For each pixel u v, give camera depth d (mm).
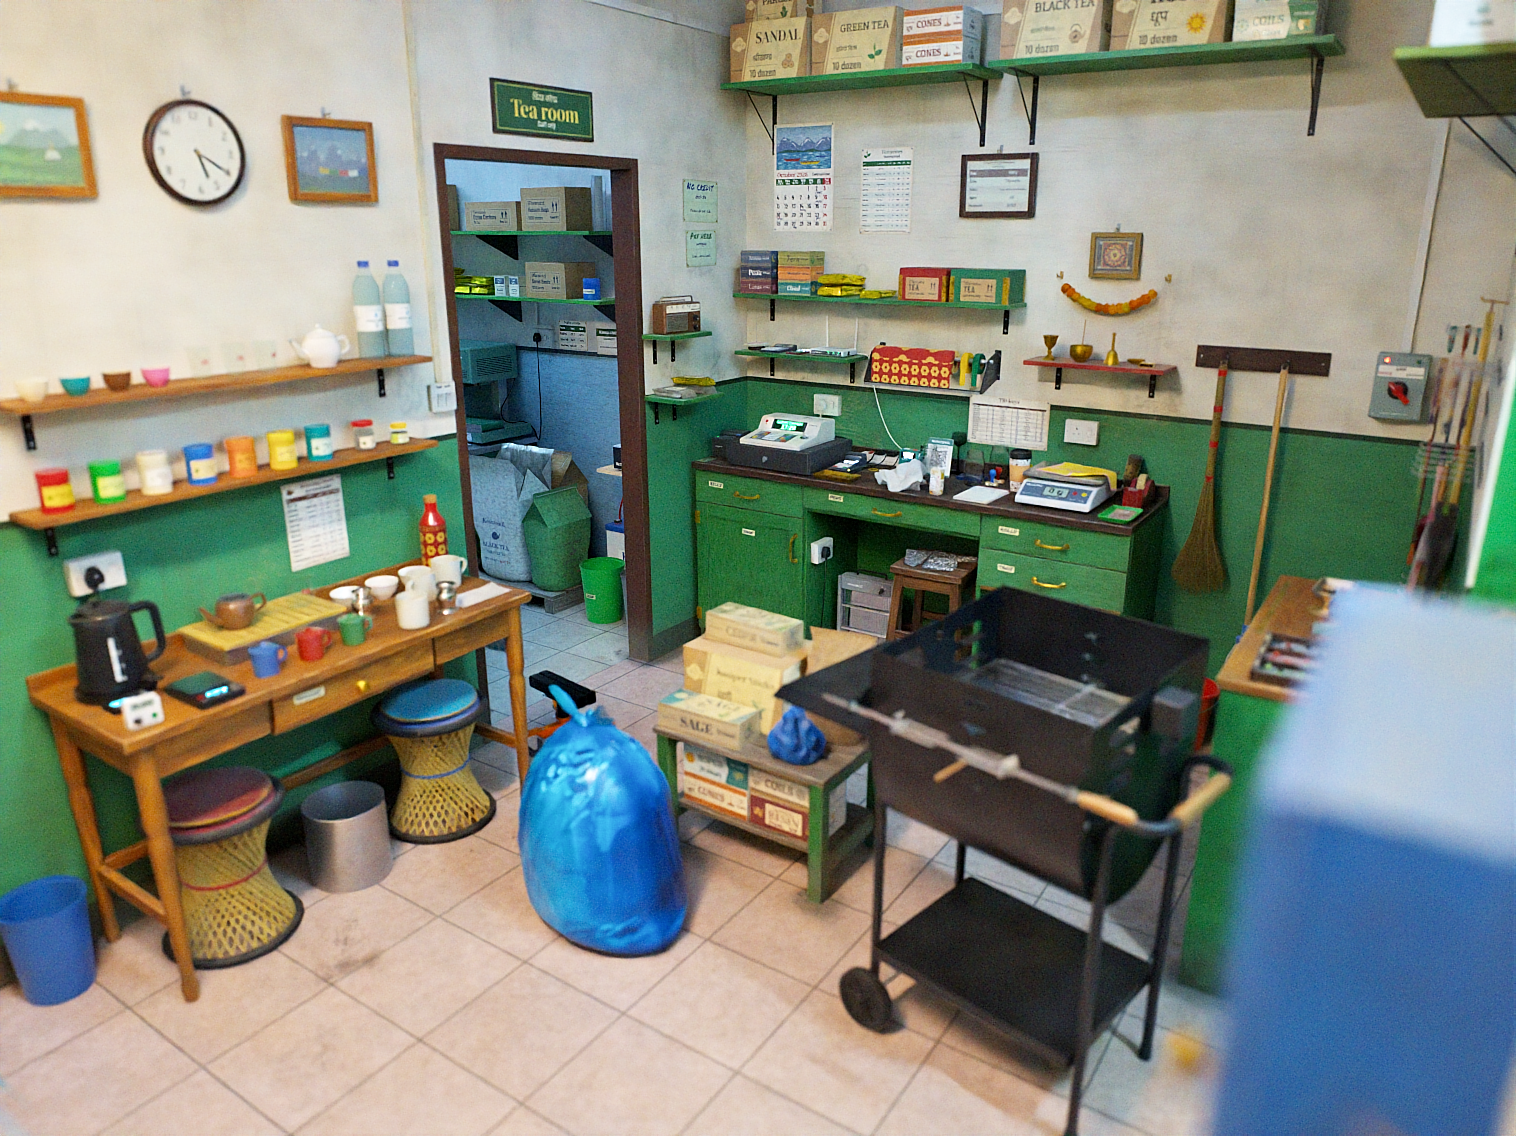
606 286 5251
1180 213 3710
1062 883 2032
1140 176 3752
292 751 3221
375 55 3056
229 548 2942
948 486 4150
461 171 5609
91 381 2567
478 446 5490
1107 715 2249
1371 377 3507
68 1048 2421
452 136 3329
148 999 2583
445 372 3466
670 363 4431
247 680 2638
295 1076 2352
